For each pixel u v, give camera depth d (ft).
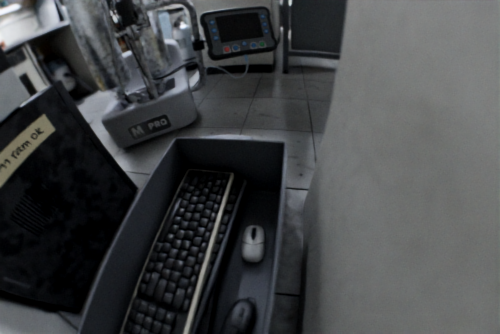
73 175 1.077
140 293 0.903
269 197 1.700
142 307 0.818
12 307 0.439
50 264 0.825
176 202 1.311
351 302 0.385
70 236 1.037
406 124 0.264
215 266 1.074
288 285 1.190
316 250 0.904
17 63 2.202
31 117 0.685
